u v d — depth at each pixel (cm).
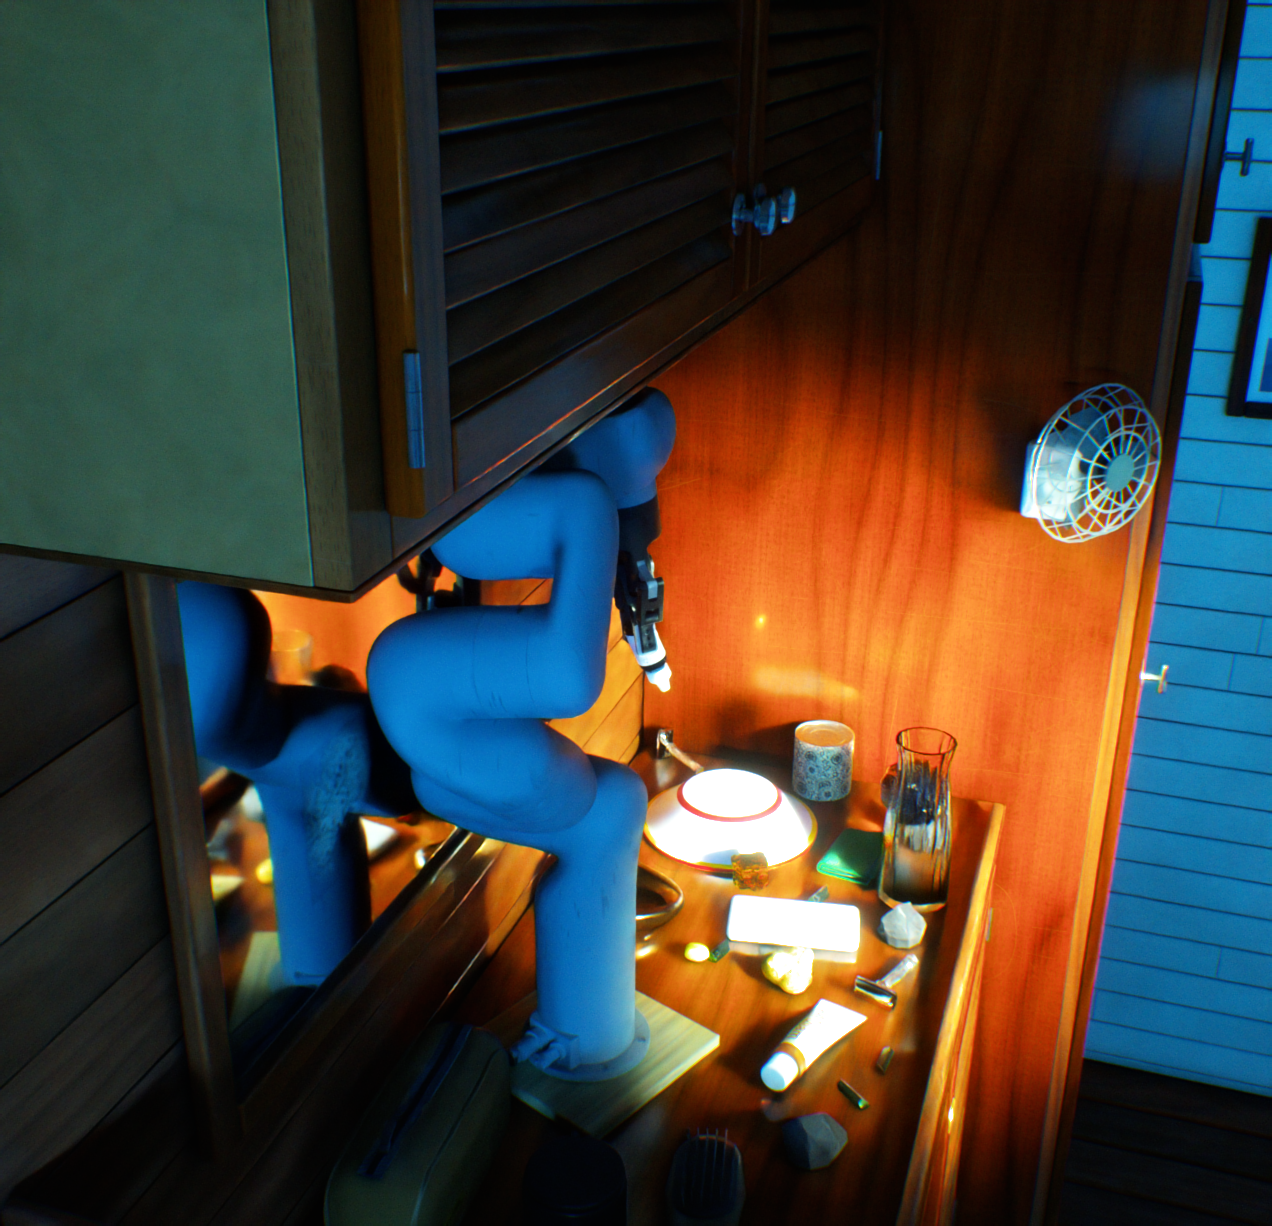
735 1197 126.3
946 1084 140.5
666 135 96.3
